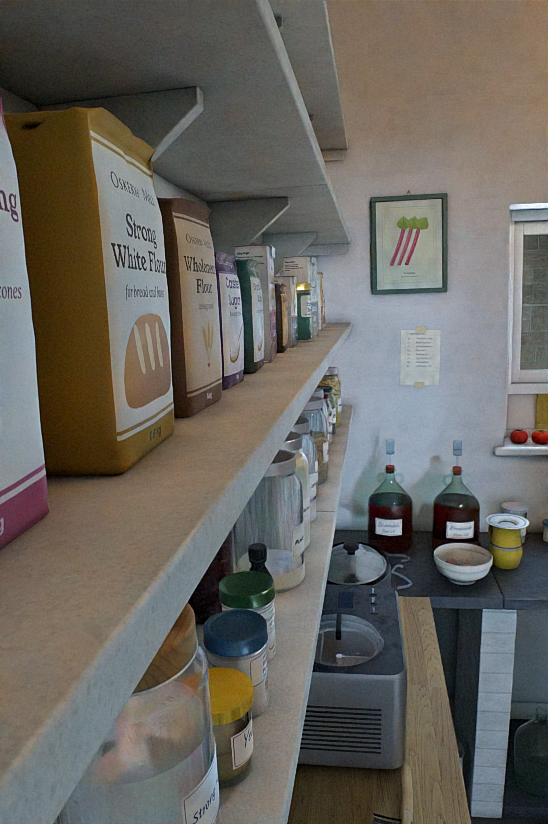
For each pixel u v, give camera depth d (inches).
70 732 5.39
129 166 13.83
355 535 93.08
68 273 11.82
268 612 26.42
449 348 87.87
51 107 22.48
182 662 14.41
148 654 7.37
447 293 86.45
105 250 11.90
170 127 21.91
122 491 11.73
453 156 82.78
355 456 93.27
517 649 94.90
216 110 24.42
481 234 84.15
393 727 44.30
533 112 79.96
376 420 91.67
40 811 4.83
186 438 16.19
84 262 11.78
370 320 88.99
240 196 44.90
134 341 13.23
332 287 88.99
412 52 81.03
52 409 12.52
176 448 15.10
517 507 86.60
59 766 5.17
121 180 12.76
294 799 43.21
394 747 44.64
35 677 5.78
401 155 83.90
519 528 76.62
